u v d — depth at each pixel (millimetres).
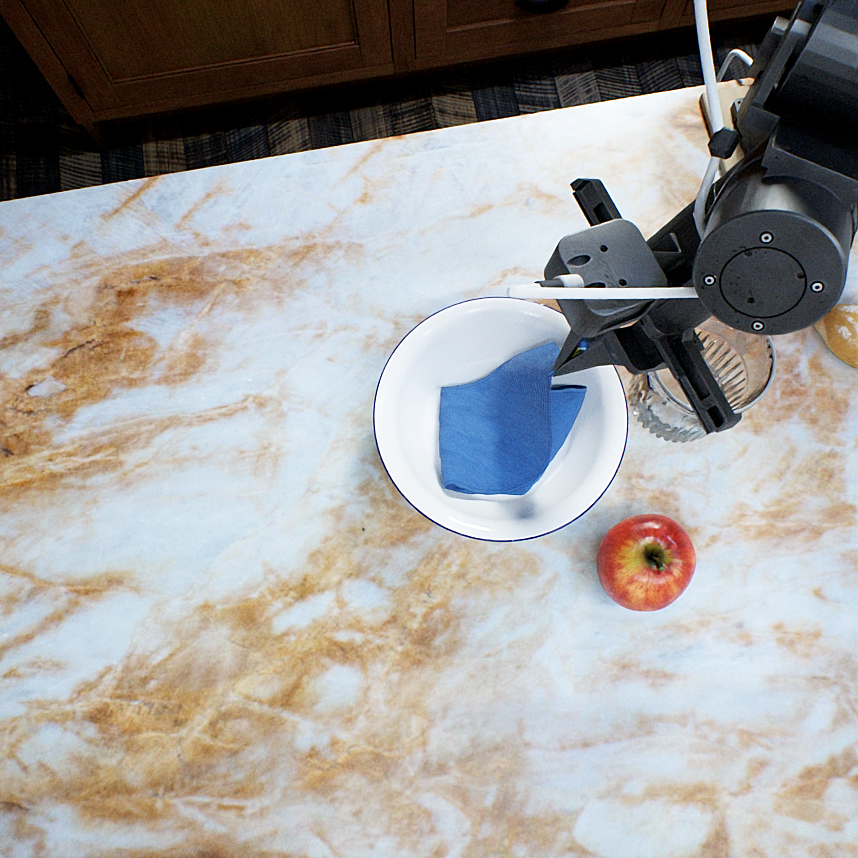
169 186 692
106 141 1615
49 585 604
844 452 615
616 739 565
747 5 1512
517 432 605
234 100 1625
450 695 576
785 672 574
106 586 603
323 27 1397
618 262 401
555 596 592
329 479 620
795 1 1522
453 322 611
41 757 572
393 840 552
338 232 676
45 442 634
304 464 624
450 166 690
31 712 581
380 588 597
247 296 663
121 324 659
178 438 632
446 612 591
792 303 356
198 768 568
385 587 597
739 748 561
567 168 686
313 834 554
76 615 598
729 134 378
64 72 1385
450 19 1429
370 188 686
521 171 687
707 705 569
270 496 618
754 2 1506
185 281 668
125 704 580
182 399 641
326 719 574
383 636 588
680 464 616
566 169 686
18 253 679
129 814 561
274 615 594
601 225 407
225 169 695
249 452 628
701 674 575
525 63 1650
